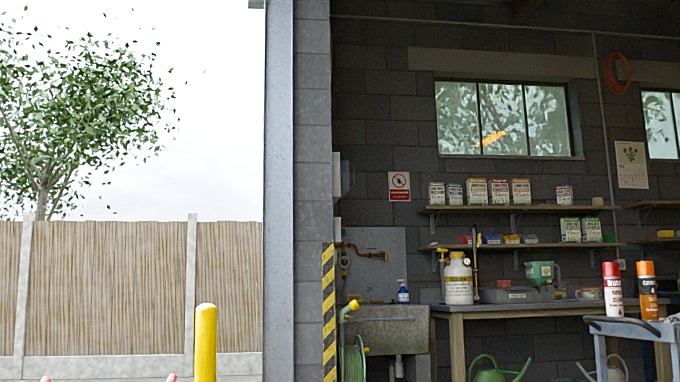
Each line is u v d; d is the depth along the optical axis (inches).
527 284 155.67
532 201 160.57
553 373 151.89
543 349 152.78
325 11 115.38
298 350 101.85
